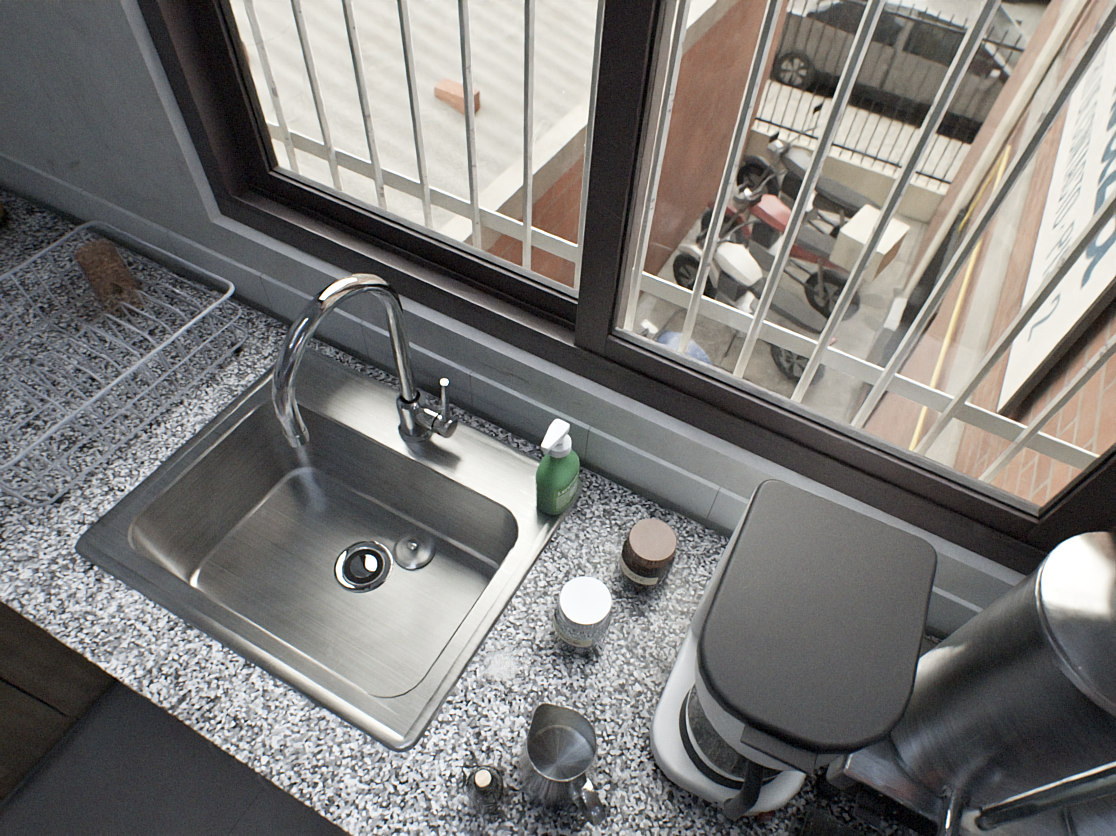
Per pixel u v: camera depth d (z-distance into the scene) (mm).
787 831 822
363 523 1204
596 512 1054
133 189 1195
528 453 1107
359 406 1135
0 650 1292
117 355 1164
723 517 1036
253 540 1172
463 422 1130
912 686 614
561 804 808
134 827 1543
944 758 679
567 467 981
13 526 976
